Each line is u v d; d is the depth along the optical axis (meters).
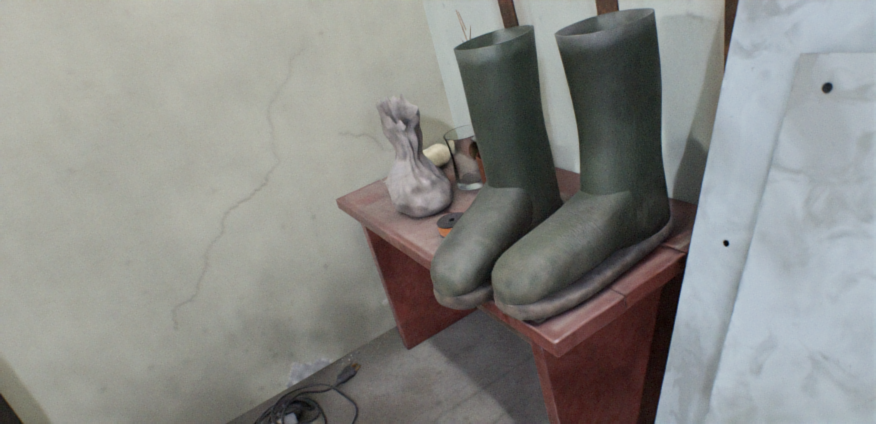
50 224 0.997
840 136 0.481
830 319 0.483
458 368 1.224
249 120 1.128
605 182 0.692
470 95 0.756
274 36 1.115
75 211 1.012
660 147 0.714
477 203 0.798
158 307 1.123
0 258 0.972
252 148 1.144
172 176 1.080
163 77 1.034
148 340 1.128
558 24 0.922
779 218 0.522
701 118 0.765
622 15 0.702
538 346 0.718
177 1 1.017
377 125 1.272
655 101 0.678
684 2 0.714
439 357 1.274
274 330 1.261
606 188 0.694
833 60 0.488
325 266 1.288
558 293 0.673
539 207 0.819
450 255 0.726
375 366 1.302
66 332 1.050
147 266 1.095
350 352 1.375
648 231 0.732
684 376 0.640
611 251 0.695
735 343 0.553
